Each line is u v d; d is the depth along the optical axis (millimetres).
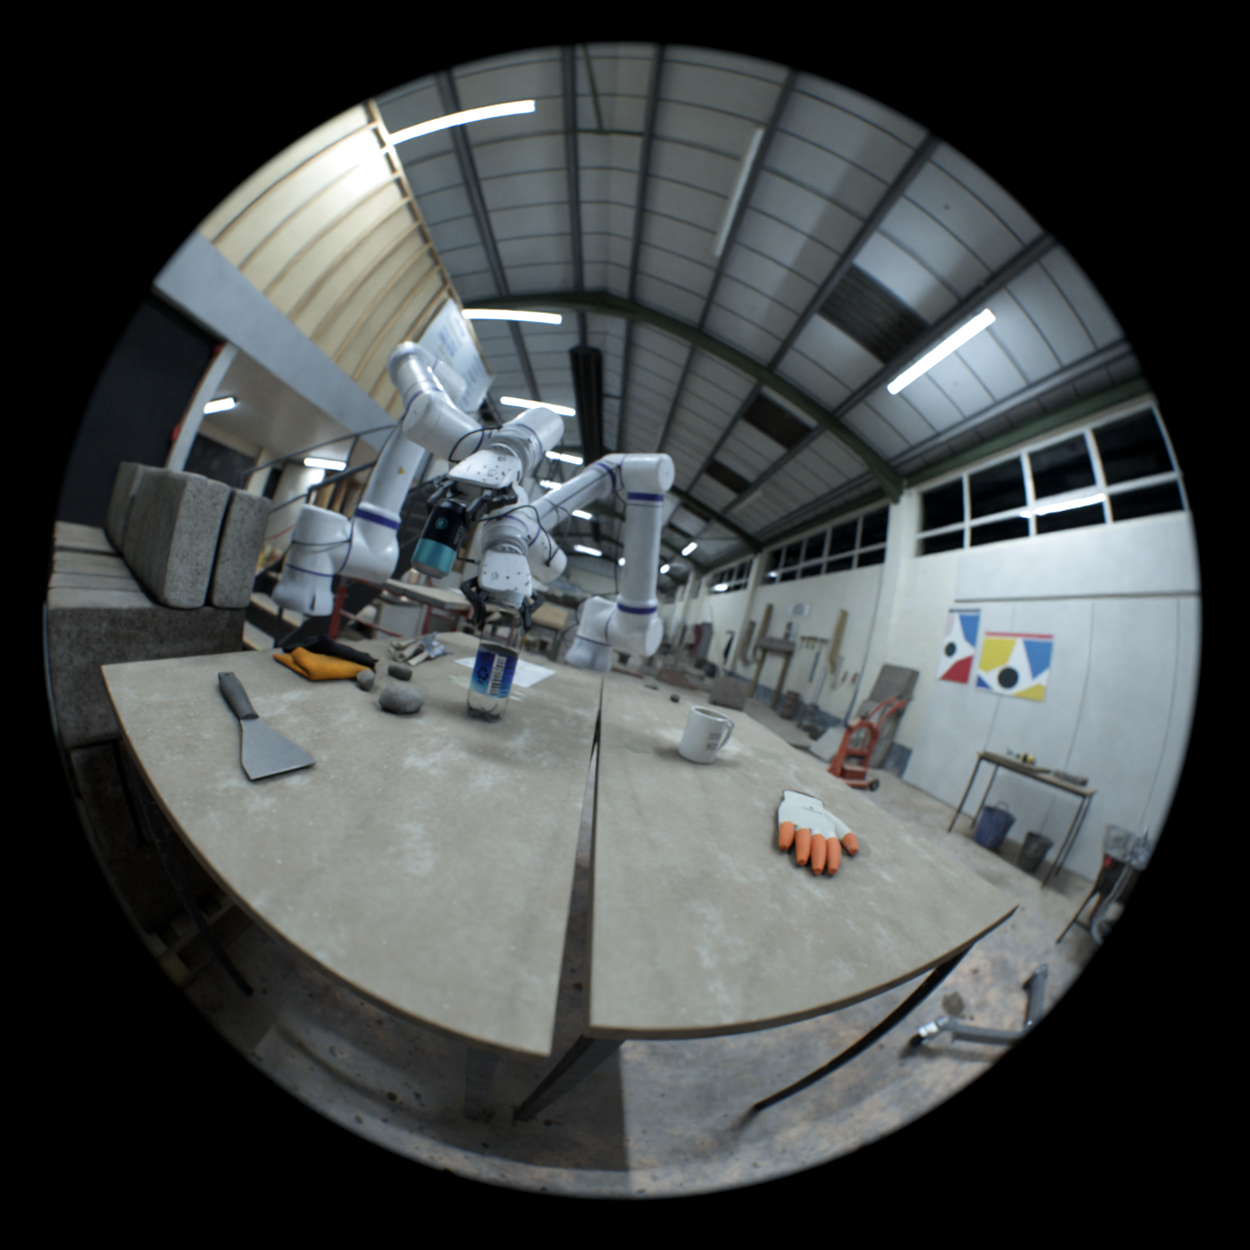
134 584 161
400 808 239
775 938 187
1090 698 959
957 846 1419
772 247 2196
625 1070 303
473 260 3085
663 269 3285
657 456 1057
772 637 7995
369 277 1738
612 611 1347
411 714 434
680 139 1033
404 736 366
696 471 8989
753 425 5879
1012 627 2100
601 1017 106
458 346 3884
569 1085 122
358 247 1315
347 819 191
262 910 71
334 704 352
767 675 8002
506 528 621
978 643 2569
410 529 2786
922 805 2310
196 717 155
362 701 400
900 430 3641
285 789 175
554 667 1170
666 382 6024
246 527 347
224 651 344
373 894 138
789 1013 106
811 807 421
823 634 6123
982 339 1447
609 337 5372
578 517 19111
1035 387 1264
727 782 543
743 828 386
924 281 1414
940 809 2200
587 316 4778
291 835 139
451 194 1699
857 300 2278
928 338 1980
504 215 2319
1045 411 1350
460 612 1639
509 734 501
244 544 352
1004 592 2263
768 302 3078
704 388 5633
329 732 290
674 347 4920
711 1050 365
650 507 1122
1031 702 1670
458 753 384
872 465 4262
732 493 9001
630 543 1181
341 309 1721
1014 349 1176
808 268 2234
